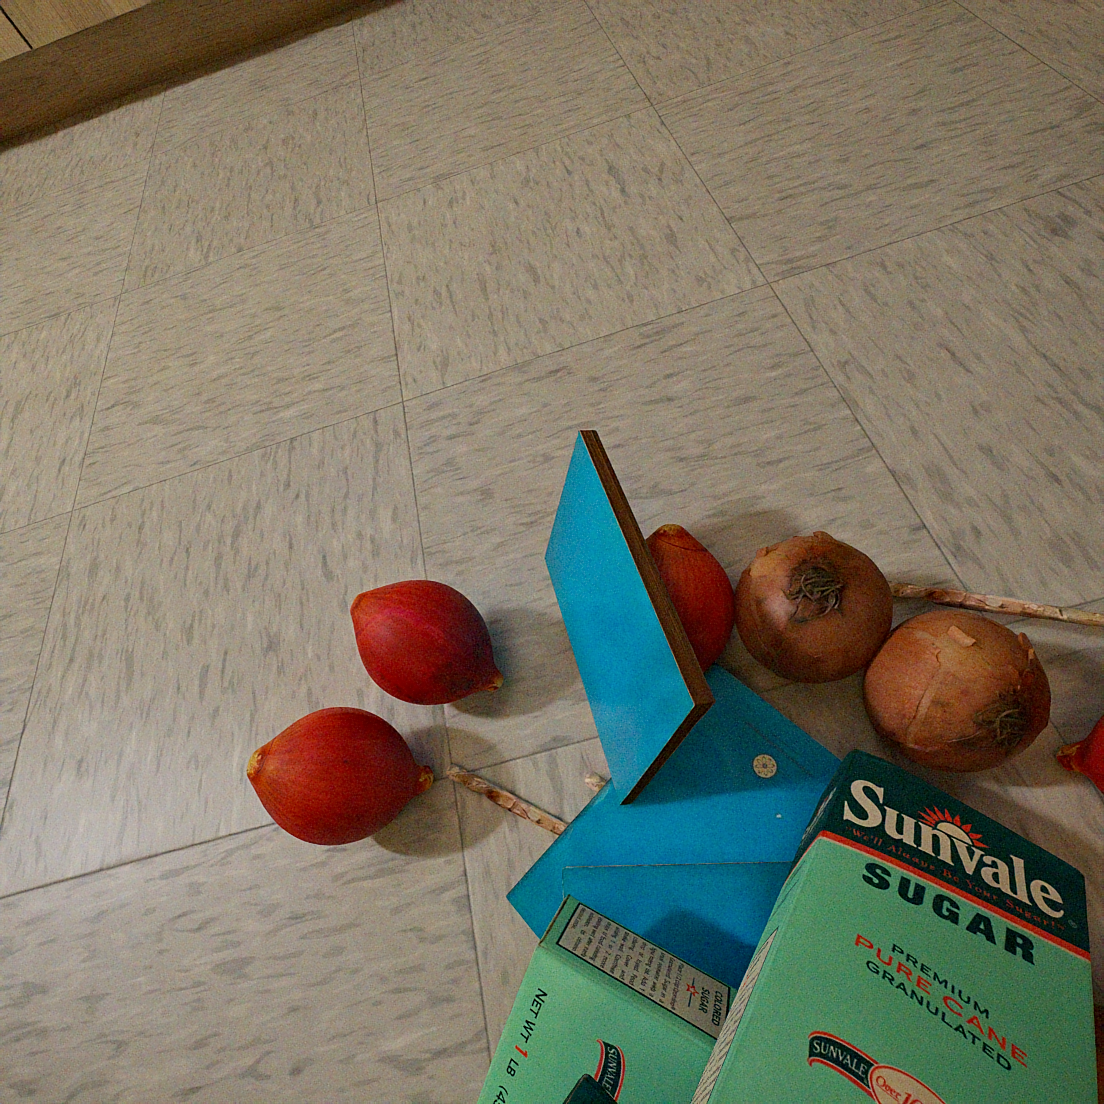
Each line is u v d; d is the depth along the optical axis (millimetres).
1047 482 371
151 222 778
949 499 380
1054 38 565
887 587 302
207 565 487
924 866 233
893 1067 173
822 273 491
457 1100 293
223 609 463
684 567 319
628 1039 218
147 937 361
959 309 445
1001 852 248
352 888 349
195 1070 323
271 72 919
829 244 504
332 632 432
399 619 339
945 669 271
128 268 736
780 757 317
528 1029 230
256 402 567
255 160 797
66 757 431
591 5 797
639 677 286
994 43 580
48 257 793
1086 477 368
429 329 562
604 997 222
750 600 314
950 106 552
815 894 216
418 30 877
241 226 725
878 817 250
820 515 394
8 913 387
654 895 292
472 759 369
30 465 597
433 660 338
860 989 190
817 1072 170
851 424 420
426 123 745
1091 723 309
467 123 724
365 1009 319
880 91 584
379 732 335
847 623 290
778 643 303
